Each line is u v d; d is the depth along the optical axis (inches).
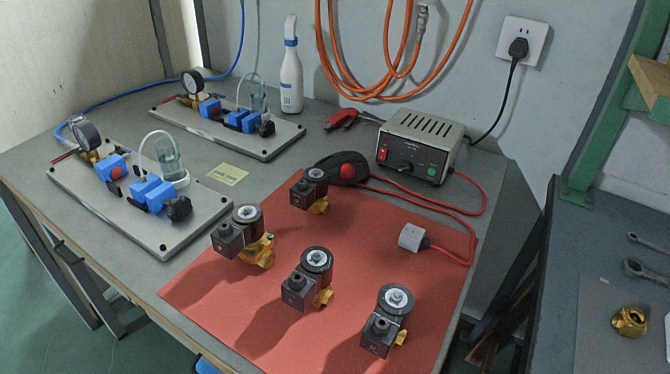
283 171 28.89
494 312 44.07
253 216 19.01
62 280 42.02
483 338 43.01
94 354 45.99
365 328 14.86
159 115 34.85
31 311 50.14
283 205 25.46
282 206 25.37
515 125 31.23
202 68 46.81
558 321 18.55
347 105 39.85
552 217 25.45
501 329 40.16
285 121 34.45
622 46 23.47
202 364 28.31
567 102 27.84
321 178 22.95
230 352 16.90
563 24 25.14
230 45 44.45
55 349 45.83
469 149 32.60
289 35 32.23
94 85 38.27
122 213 23.46
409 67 30.78
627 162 25.56
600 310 18.94
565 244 23.26
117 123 34.47
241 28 42.07
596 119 27.08
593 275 21.11
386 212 25.24
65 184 25.67
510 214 36.07
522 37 26.05
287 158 30.41
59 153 30.00
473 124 33.32
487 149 33.85
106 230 22.93
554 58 26.73
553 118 29.11
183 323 17.99
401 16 31.60
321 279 17.38
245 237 18.78
